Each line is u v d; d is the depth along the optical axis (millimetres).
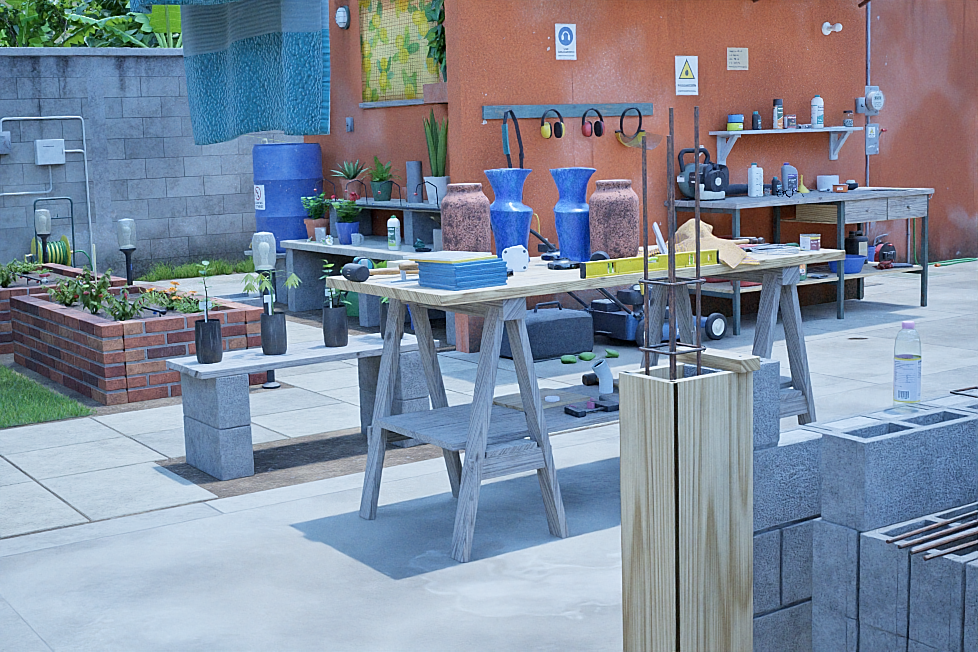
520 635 3552
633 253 4587
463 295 4023
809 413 5007
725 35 9072
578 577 4000
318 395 6940
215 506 4903
